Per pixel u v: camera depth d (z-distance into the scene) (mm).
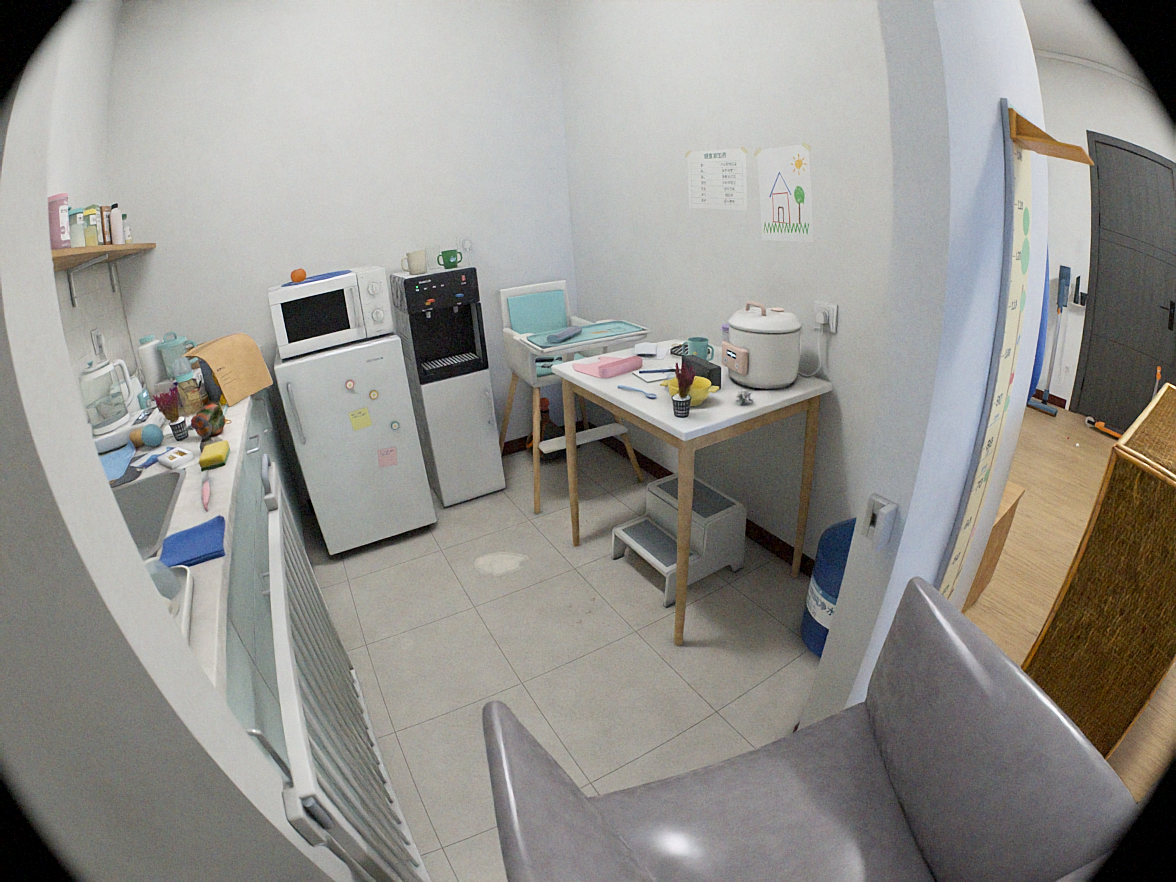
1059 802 334
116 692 273
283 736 690
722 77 1502
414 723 1352
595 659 1562
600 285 2558
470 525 2291
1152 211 1752
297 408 1785
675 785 722
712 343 1980
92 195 1296
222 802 346
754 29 1309
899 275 704
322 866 442
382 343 1871
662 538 1877
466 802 1122
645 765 1205
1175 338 1899
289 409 1771
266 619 907
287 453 2304
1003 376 873
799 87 1274
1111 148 1880
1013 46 617
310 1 1602
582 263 2647
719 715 1326
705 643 1582
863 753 710
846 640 980
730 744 1234
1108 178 2026
